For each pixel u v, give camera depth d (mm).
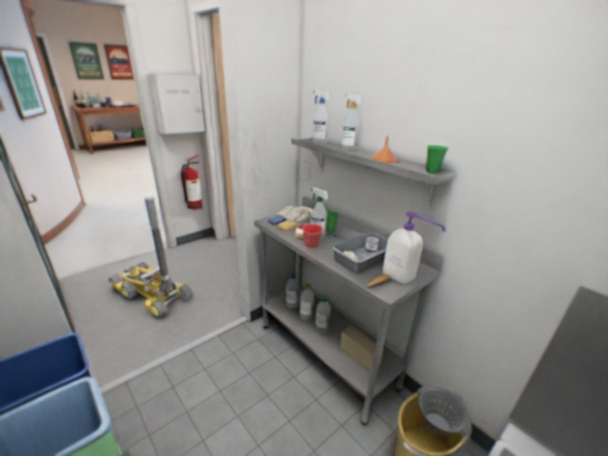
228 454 1563
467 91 1220
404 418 1615
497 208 1258
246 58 1613
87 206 4176
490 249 1324
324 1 1591
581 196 1053
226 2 1497
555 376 1269
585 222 1064
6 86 2830
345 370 1754
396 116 1473
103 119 6915
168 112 2668
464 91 1228
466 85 1217
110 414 1721
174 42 2636
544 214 1145
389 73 1439
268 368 2019
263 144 1871
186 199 3099
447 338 1610
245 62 1617
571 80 991
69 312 2407
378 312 1932
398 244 1351
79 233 3515
